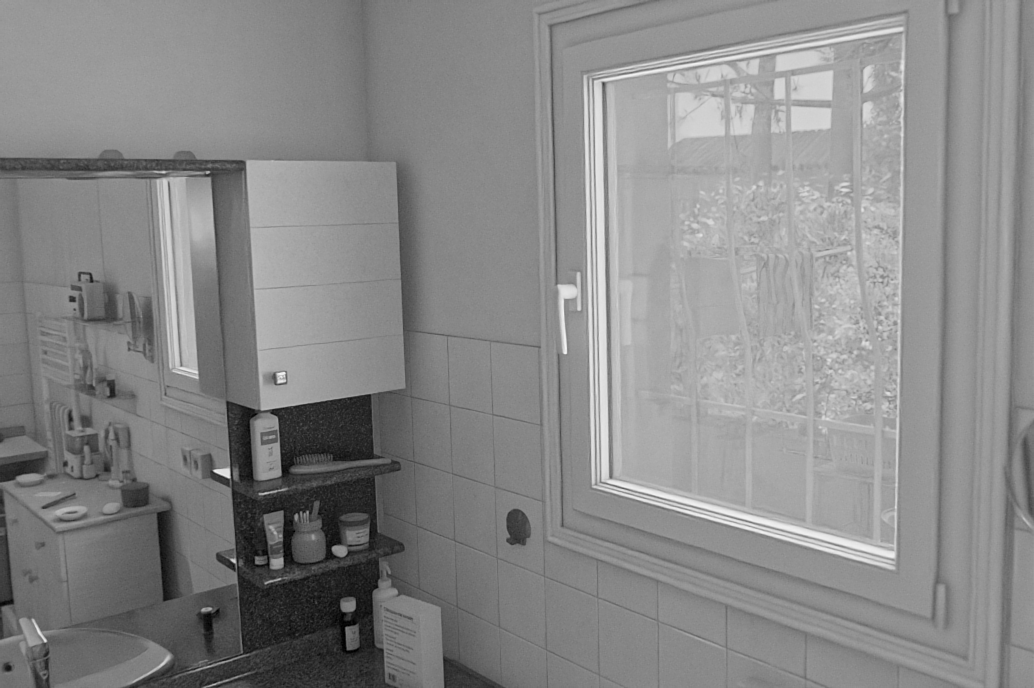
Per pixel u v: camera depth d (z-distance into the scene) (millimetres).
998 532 1252
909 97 1281
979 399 1258
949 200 1273
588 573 1892
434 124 2149
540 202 1866
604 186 1774
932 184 1269
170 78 2066
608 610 1859
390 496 2427
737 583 1605
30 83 1900
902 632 1384
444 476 2237
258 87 2187
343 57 2310
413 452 2329
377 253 2184
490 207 2027
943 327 1296
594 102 1748
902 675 1397
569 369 1841
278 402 2063
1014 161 1202
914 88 1274
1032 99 1195
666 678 1758
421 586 2357
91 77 1969
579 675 1942
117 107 2004
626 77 1706
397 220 2210
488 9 1971
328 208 2102
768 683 1578
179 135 2086
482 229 2055
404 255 2290
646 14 1637
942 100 1251
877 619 1413
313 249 2087
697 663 1698
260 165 2000
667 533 1688
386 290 2205
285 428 2255
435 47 2120
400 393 2346
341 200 2120
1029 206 1211
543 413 1917
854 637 1436
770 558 1525
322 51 2275
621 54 1662
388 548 2304
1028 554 1244
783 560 1507
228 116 2149
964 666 1307
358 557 2253
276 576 2134
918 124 1275
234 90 2153
